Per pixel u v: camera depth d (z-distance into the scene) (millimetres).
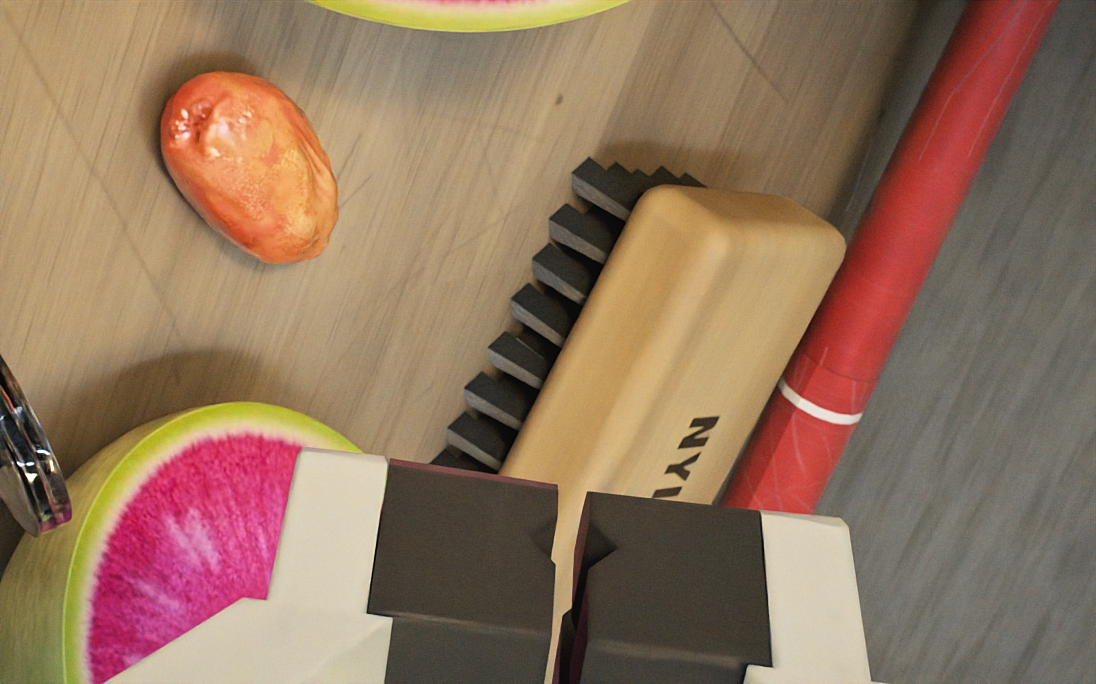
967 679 607
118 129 337
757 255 435
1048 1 481
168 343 373
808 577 135
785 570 135
